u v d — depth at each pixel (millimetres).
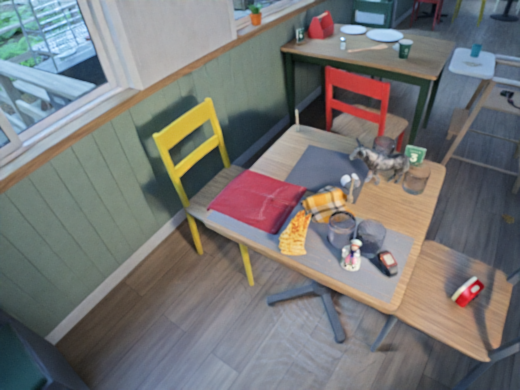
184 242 2028
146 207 1841
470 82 3158
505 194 2000
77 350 1562
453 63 1858
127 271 1889
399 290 854
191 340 1563
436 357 1356
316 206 1083
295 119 2918
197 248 1897
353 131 1916
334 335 1504
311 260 959
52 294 1490
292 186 1188
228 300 1707
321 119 2875
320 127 2784
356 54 2052
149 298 1760
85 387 1375
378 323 1517
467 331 1008
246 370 1431
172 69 1632
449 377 1286
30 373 1050
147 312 1697
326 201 1092
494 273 1145
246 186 1213
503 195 1996
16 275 1297
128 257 1859
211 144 1641
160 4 1415
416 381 1297
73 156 1351
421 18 4874
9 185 1153
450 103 2884
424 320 1061
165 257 1958
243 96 2211
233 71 2026
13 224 1218
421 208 1054
